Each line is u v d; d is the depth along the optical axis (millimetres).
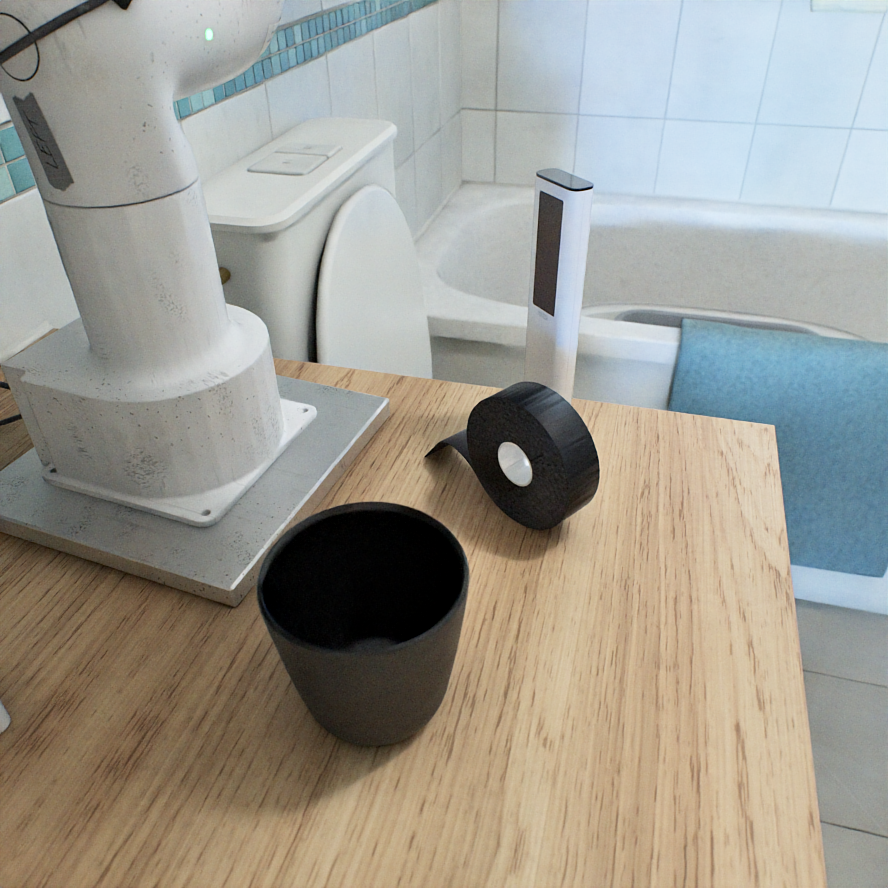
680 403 1334
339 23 1157
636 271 1925
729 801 323
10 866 306
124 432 425
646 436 534
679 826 315
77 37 329
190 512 445
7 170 615
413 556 357
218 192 835
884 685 1419
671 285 1921
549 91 1812
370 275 985
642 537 453
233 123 919
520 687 370
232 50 409
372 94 1326
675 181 1852
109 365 429
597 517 467
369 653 282
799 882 297
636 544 448
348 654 282
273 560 326
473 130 1913
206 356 439
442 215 1797
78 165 359
